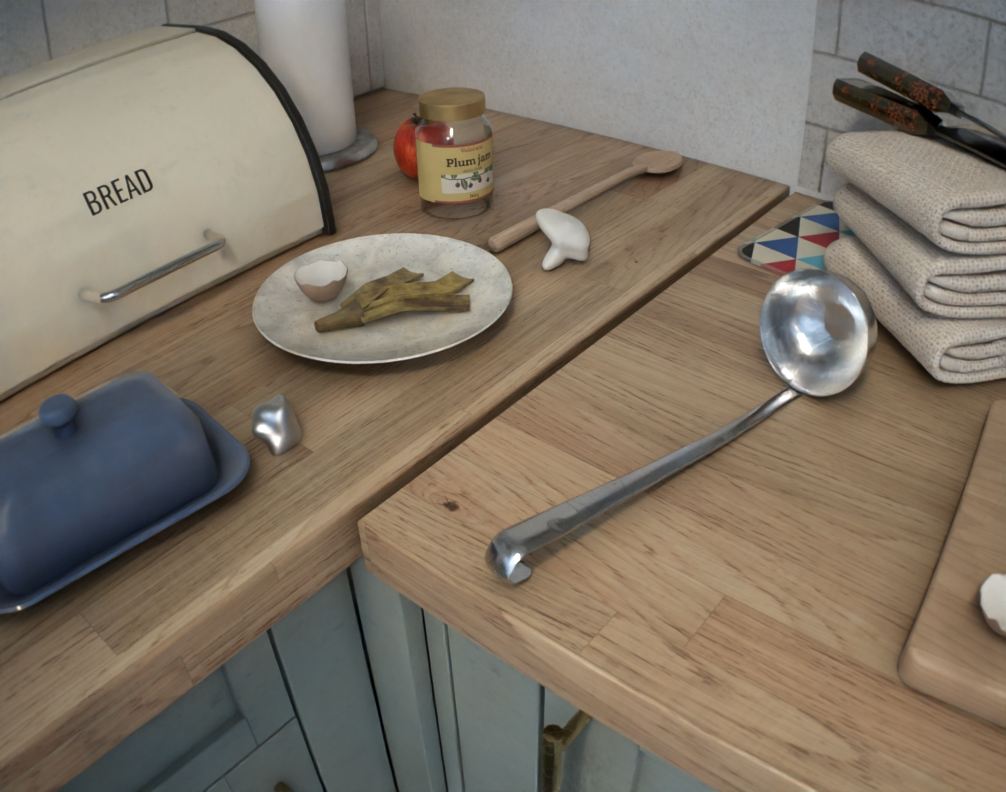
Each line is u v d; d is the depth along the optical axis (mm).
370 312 628
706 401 561
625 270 710
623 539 462
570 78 982
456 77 1094
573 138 983
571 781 552
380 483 503
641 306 682
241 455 501
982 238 506
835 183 822
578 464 513
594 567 446
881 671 380
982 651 357
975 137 570
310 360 611
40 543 416
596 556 452
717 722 365
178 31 761
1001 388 564
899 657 385
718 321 642
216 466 497
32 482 415
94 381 598
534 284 693
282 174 726
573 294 679
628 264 719
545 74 1002
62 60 719
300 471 513
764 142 861
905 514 466
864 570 434
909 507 471
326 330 617
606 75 948
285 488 501
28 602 404
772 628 407
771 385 573
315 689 589
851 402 556
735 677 385
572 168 902
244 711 535
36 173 586
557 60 980
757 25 799
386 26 1128
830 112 788
